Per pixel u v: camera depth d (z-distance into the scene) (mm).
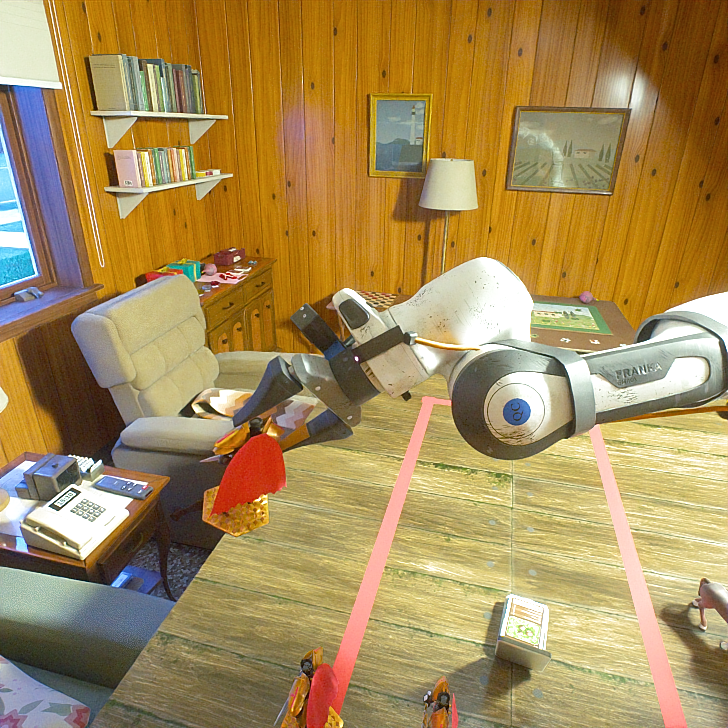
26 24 1898
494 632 818
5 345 2029
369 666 762
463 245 3186
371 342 511
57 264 2386
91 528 1409
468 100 2846
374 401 1504
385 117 2963
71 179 2243
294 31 2894
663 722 692
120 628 1098
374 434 1343
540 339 2492
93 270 2459
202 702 708
